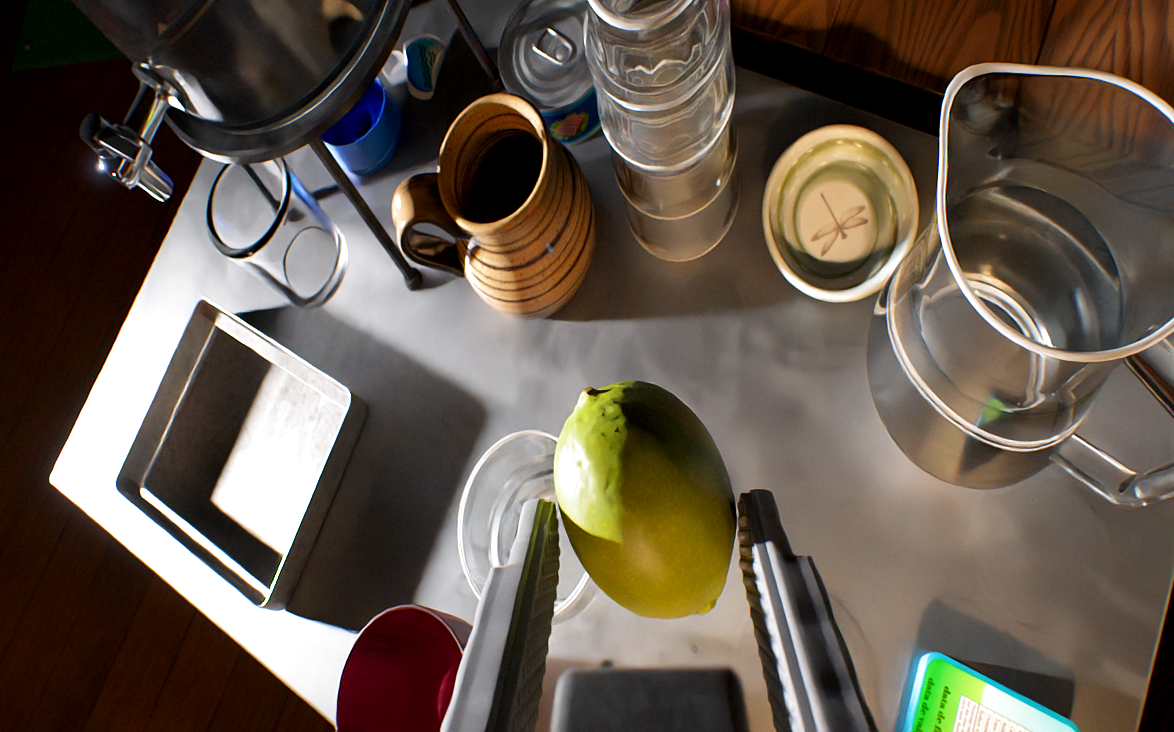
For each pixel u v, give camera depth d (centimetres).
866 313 47.9
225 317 57.8
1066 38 53.2
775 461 47.1
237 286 60.9
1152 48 51.5
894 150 47.7
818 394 47.4
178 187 187.2
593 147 55.9
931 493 44.4
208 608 54.3
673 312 51.2
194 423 58.5
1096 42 52.6
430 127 60.0
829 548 45.0
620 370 51.1
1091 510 42.1
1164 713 55.6
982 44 54.6
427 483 52.5
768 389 48.3
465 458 52.3
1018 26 54.3
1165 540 40.9
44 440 178.0
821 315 48.6
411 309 56.3
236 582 52.5
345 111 43.1
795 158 49.7
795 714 16.8
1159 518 41.2
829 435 46.6
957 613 42.5
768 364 48.7
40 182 199.9
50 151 201.9
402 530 52.1
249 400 57.7
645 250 52.8
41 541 170.9
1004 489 43.5
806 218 49.6
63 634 163.3
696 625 45.8
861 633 43.5
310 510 51.7
